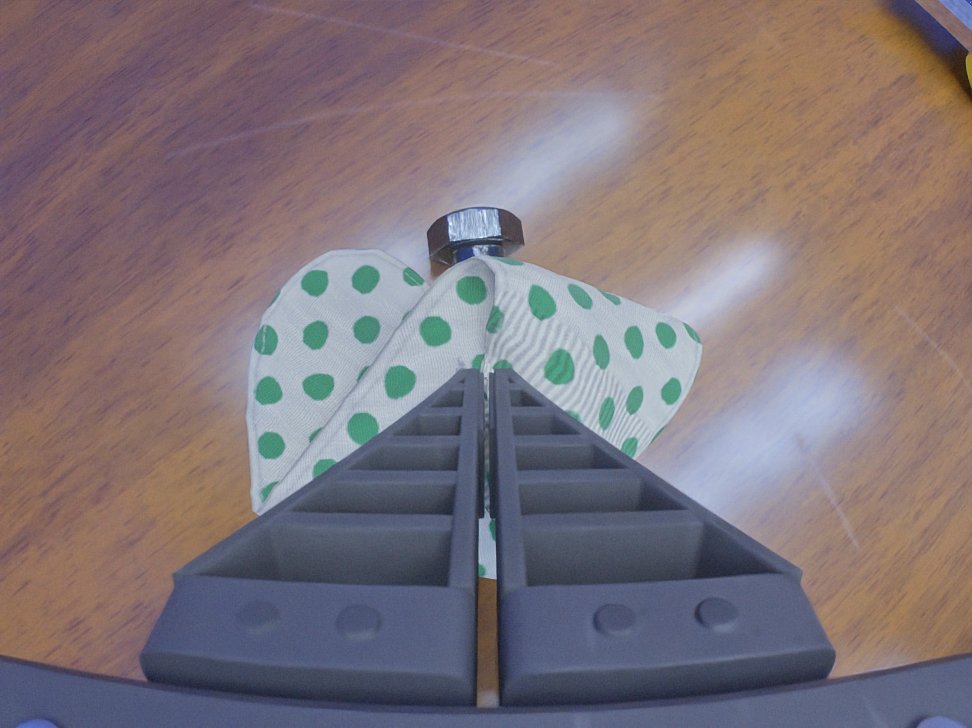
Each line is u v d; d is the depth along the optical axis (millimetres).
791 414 183
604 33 199
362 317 176
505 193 188
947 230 197
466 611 68
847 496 180
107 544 165
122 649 161
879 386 186
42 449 168
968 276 195
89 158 182
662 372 171
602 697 61
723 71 200
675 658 60
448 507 95
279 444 171
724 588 68
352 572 86
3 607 159
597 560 84
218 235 181
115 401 172
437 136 189
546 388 147
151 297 177
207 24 191
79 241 178
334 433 157
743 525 177
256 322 178
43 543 164
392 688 61
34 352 172
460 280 156
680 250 189
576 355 149
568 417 114
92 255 177
